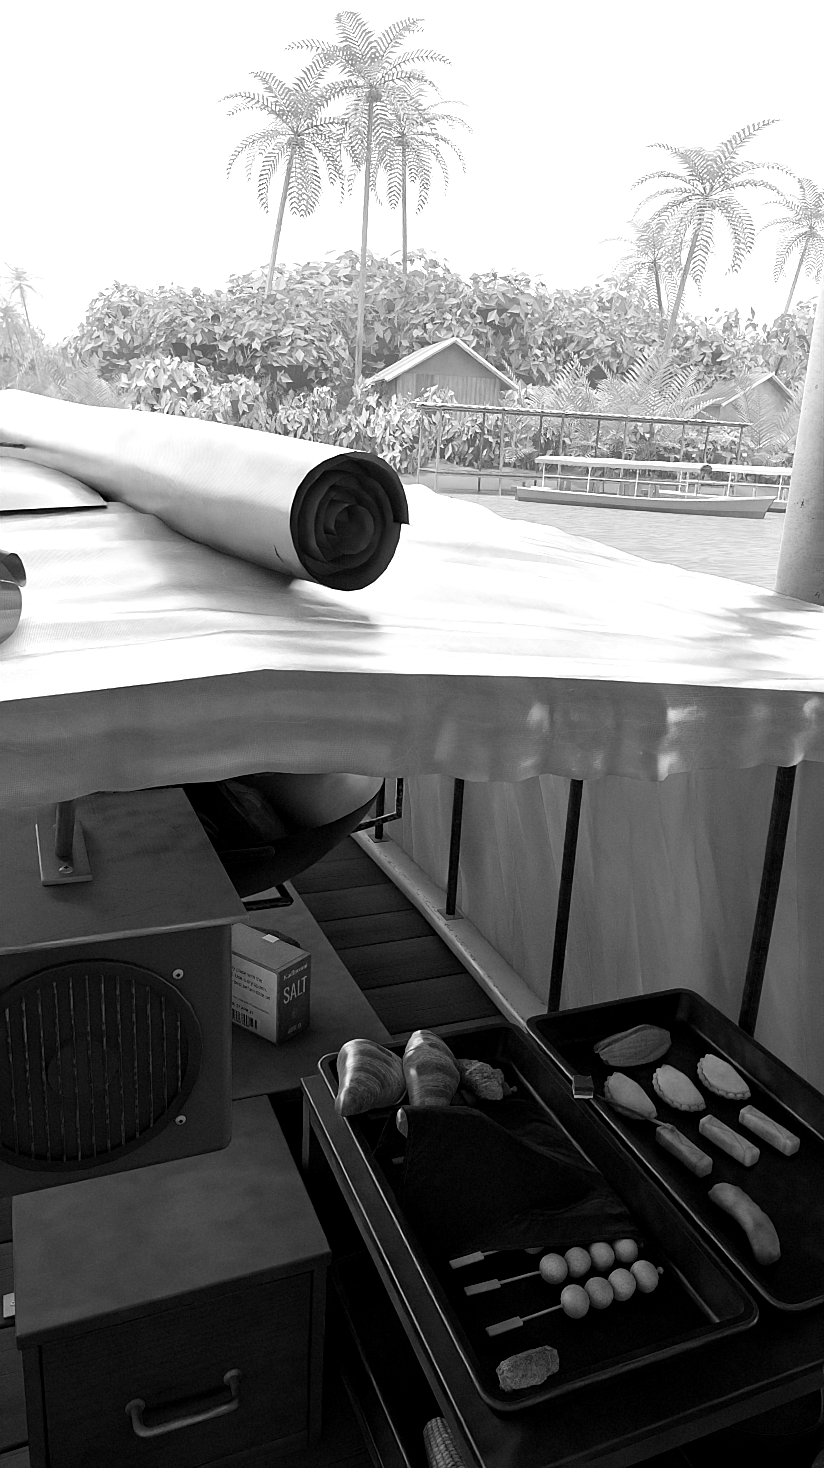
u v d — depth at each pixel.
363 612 0.676
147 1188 1.225
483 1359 0.898
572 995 2.213
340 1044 1.537
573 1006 2.216
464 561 0.968
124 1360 1.082
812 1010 1.399
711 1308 0.958
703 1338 0.882
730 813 1.525
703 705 0.542
